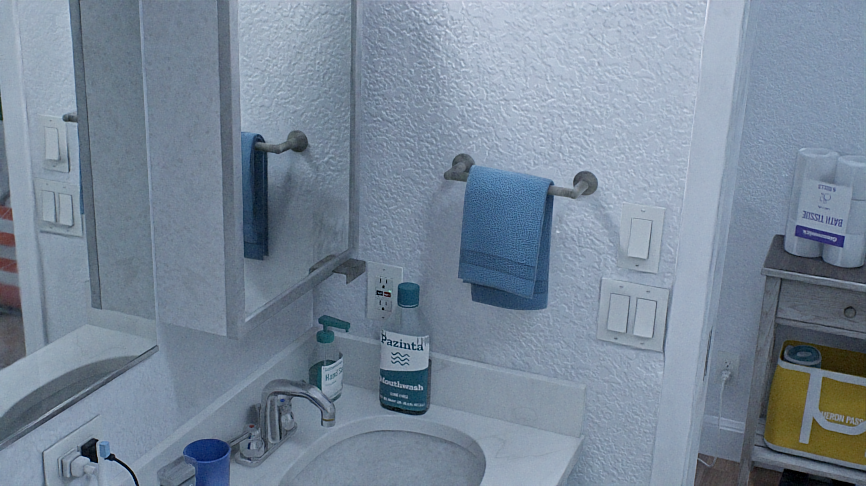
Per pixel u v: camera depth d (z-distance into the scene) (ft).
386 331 6.409
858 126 10.230
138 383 5.258
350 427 6.444
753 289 11.095
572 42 5.728
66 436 4.790
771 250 10.310
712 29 5.390
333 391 6.606
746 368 11.378
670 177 5.741
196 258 5.116
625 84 5.685
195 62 4.788
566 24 5.711
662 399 6.097
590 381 6.287
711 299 5.909
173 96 4.889
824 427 10.260
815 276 9.719
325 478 6.379
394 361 6.443
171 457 5.513
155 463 5.385
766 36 10.308
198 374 5.754
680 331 5.934
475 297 6.208
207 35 4.723
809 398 10.259
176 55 4.816
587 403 6.338
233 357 6.068
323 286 6.814
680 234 5.771
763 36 10.319
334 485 6.447
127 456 5.271
